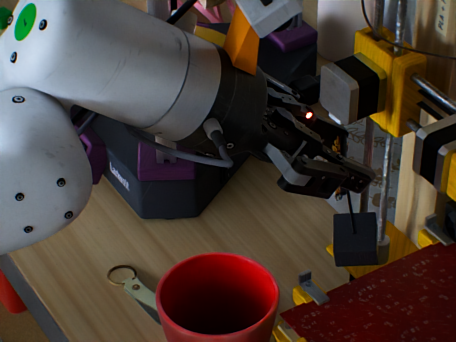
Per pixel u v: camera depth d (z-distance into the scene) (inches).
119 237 48.90
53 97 31.19
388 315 39.80
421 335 39.07
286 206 50.33
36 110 29.97
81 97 30.30
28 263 47.73
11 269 48.34
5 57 30.39
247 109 32.39
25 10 29.99
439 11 38.86
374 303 40.25
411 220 44.83
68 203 29.45
